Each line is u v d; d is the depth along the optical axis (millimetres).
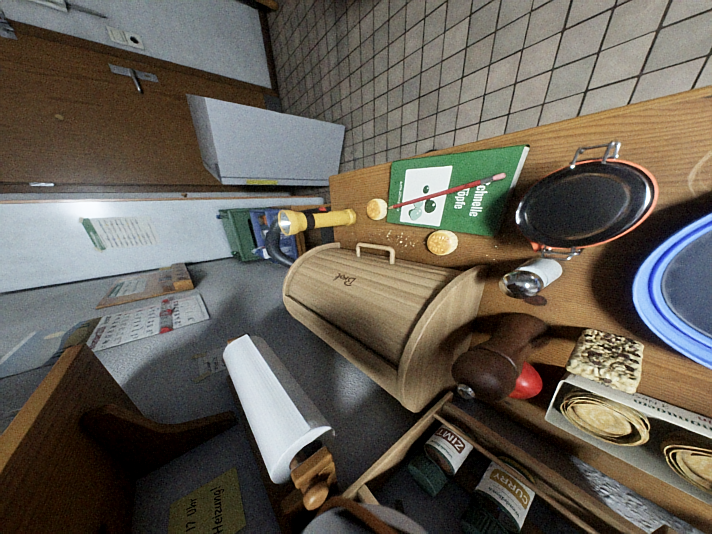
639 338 215
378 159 1391
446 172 287
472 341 358
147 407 412
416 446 312
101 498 227
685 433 203
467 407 380
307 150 1458
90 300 967
